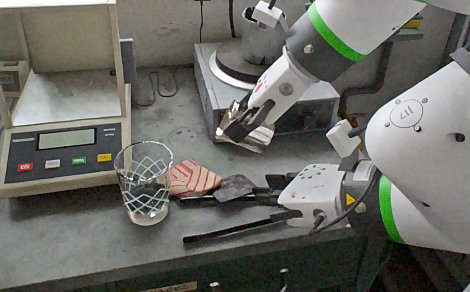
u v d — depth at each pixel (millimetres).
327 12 527
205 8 1088
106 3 655
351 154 520
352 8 506
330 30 525
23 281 575
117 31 680
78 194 716
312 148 853
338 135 515
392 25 511
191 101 982
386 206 471
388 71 1350
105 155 714
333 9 521
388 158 358
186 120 916
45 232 646
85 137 730
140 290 674
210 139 863
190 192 710
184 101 981
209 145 846
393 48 1307
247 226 664
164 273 667
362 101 1389
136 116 920
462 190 348
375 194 485
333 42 528
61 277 583
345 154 516
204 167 789
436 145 339
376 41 528
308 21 551
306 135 890
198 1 1074
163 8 1060
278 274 741
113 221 671
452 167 337
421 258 1464
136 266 606
